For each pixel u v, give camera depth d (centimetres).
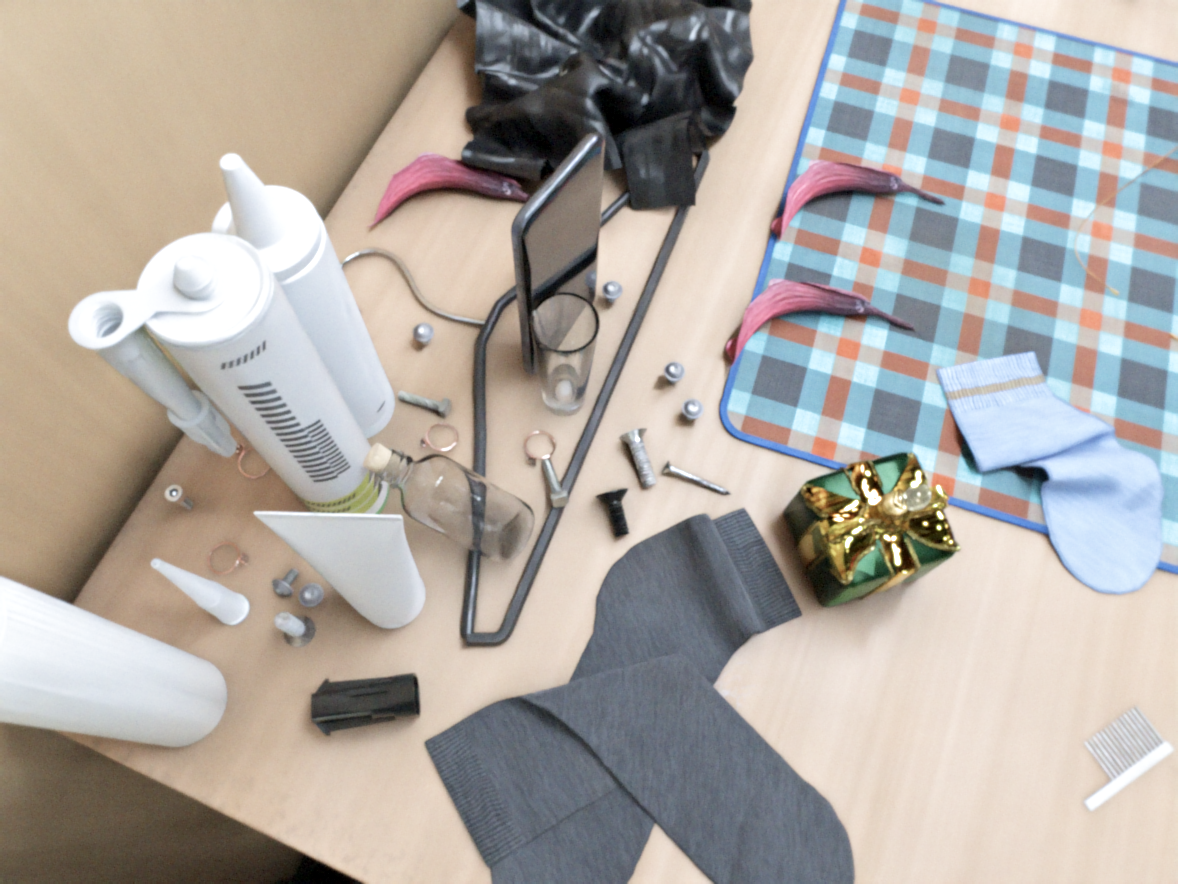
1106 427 54.5
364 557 40.4
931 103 66.8
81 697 35.4
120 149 42.7
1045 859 47.6
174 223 48.5
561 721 48.5
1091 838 48.1
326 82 57.2
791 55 68.6
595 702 48.8
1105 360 58.9
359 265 60.6
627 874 46.7
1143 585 53.4
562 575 52.8
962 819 48.3
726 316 59.8
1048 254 61.9
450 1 69.0
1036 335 59.5
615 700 48.9
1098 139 65.9
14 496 45.0
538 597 52.3
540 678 50.6
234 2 46.3
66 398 45.8
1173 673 51.5
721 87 62.1
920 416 57.0
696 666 50.6
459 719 49.6
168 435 55.7
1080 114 66.7
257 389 35.8
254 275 33.2
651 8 64.1
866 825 48.1
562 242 48.2
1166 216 63.4
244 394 35.9
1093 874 47.4
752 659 51.2
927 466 55.7
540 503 54.5
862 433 56.5
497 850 46.8
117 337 31.8
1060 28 70.4
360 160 65.3
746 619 49.9
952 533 48.1
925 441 56.4
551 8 66.1
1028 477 55.6
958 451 56.1
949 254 61.7
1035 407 56.7
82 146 40.5
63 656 33.4
